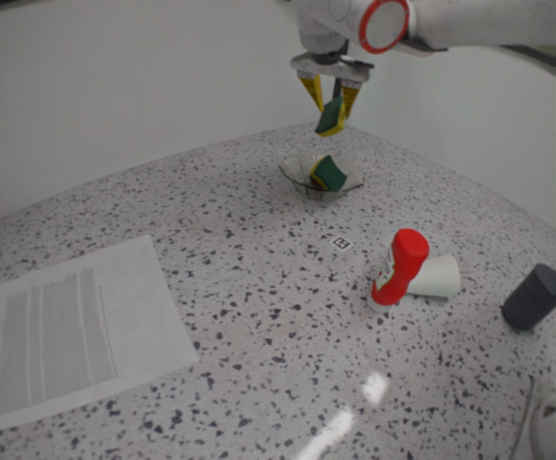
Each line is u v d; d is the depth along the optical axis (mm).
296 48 939
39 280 404
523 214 765
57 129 550
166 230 553
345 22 245
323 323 408
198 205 633
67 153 604
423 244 342
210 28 682
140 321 378
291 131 1117
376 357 363
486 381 320
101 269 449
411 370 345
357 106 1200
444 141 960
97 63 533
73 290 402
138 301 407
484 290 474
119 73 590
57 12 386
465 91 805
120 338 350
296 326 401
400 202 722
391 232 607
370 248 557
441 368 345
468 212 722
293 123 1175
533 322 359
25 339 309
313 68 438
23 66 403
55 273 424
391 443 263
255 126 1038
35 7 342
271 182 745
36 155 540
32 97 460
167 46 635
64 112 542
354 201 701
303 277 482
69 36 443
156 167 780
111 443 233
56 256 458
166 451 241
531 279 361
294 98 1091
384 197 735
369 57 1033
